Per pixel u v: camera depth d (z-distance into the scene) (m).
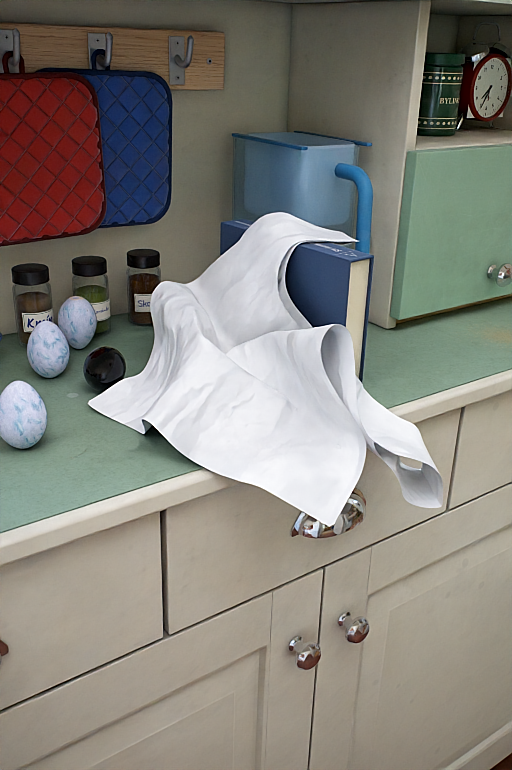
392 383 0.865
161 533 0.698
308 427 0.748
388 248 0.992
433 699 1.111
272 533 0.773
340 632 0.907
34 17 0.858
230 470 0.675
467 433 0.918
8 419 0.672
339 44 0.986
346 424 0.707
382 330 1.026
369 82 0.957
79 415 0.766
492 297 1.110
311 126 1.064
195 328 0.747
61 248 0.972
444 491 0.933
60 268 0.980
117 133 0.930
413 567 0.952
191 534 0.707
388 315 1.021
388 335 1.009
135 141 0.947
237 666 0.826
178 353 0.764
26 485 0.644
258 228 0.843
